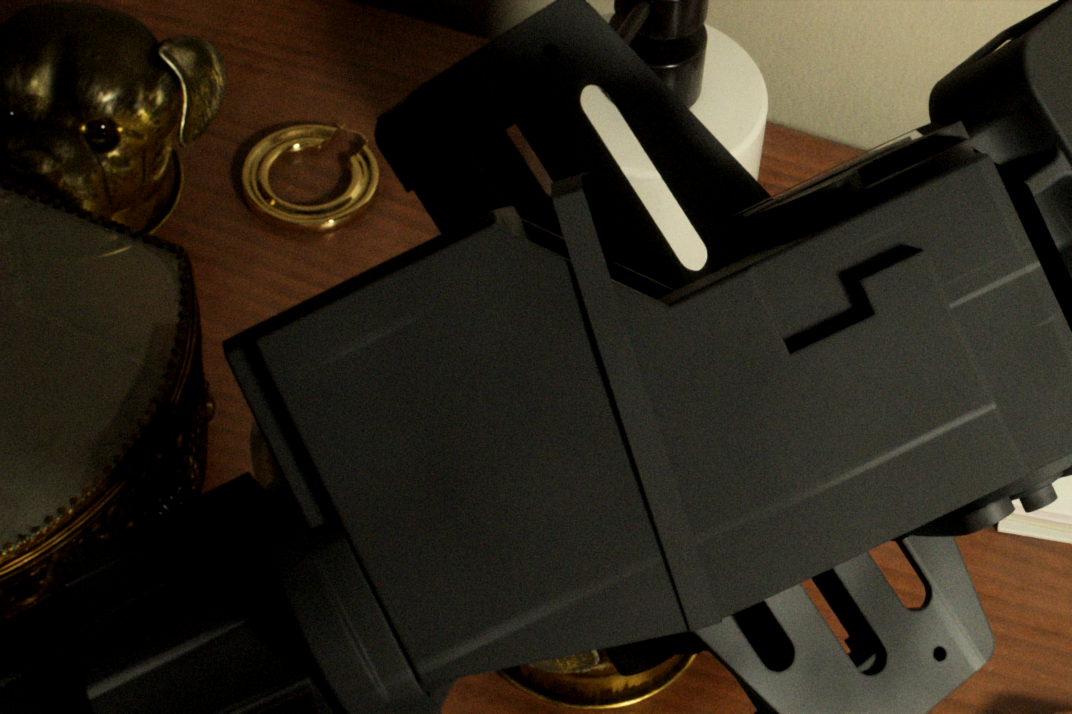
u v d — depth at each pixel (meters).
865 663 0.485
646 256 0.469
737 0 0.957
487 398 0.357
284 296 0.863
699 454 0.361
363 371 0.355
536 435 0.358
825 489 0.363
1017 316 0.366
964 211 0.364
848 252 0.363
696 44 0.812
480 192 0.454
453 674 0.360
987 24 0.938
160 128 0.842
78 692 0.369
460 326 0.356
